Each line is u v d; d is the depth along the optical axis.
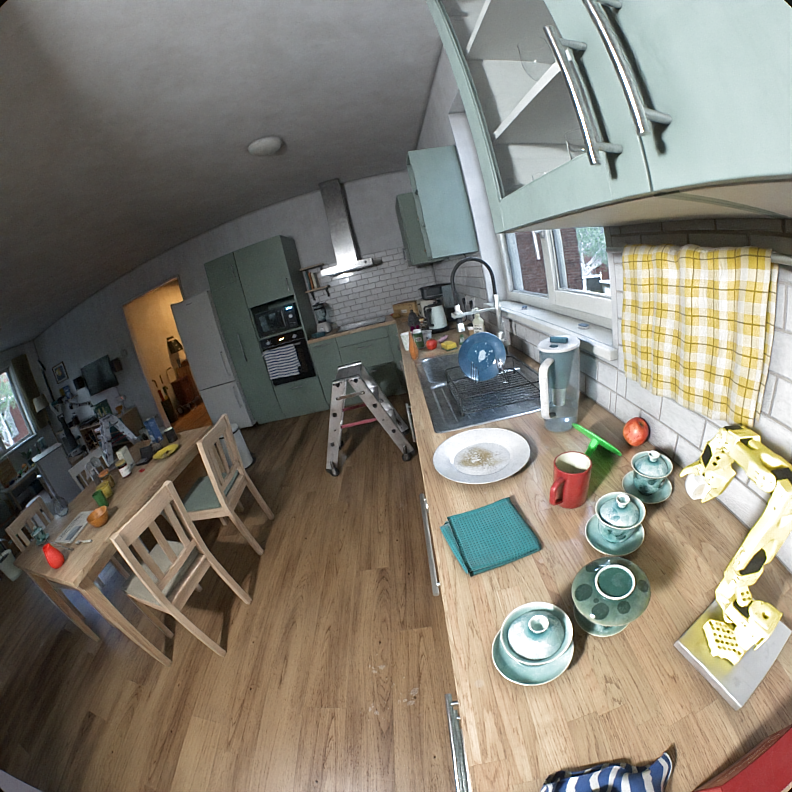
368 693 0.954
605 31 0.105
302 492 2.443
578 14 0.134
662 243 0.485
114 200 1.629
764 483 0.200
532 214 0.449
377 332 3.605
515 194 0.481
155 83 0.757
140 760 0.492
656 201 0.235
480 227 1.784
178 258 3.680
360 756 0.691
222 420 1.832
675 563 0.376
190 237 3.556
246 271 3.284
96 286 3.458
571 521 0.558
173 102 0.970
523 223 0.493
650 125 0.156
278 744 0.731
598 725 0.210
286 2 0.585
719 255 0.305
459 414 1.117
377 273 3.916
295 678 1.039
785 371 0.258
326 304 4.043
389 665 1.070
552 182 0.355
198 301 3.330
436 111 1.679
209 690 0.946
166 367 5.437
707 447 0.342
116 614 0.891
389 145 2.562
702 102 0.094
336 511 2.151
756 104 0.054
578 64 0.187
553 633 0.302
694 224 0.378
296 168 2.603
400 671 1.035
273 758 0.668
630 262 0.538
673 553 0.395
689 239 0.406
